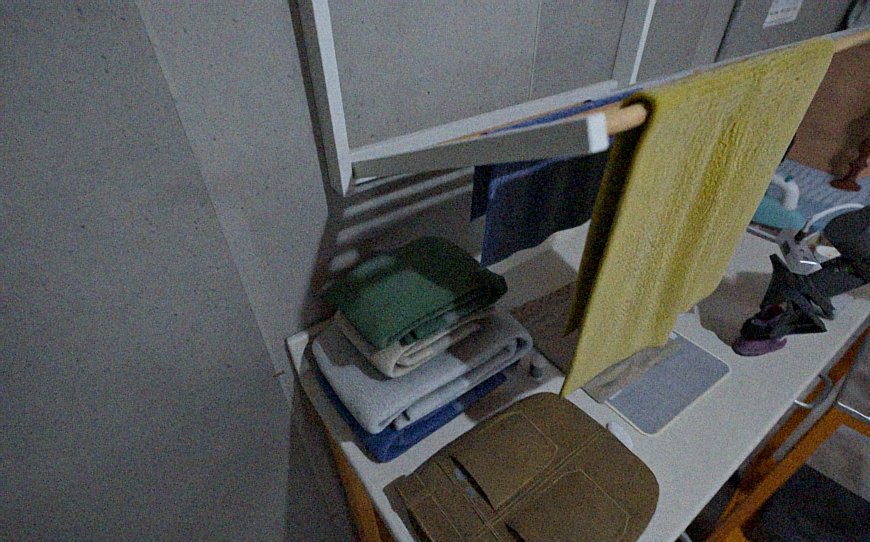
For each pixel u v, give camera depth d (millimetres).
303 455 974
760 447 1622
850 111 1324
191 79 496
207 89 511
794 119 507
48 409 589
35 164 454
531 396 724
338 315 692
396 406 611
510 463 618
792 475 1214
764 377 775
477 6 665
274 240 663
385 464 670
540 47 781
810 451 885
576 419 685
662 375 783
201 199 569
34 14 400
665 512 599
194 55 487
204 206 576
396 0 588
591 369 537
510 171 479
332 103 559
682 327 882
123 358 615
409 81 662
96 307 559
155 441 719
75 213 495
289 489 1008
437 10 630
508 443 644
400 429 647
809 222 665
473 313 643
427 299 603
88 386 605
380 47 608
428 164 460
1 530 637
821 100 1383
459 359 666
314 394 780
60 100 440
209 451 801
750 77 390
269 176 608
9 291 496
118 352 606
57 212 485
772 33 1288
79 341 568
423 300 602
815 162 1446
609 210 422
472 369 691
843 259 684
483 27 690
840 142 1373
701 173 422
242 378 761
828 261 696
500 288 657
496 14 692
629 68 902
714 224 543
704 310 919
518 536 553
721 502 1470
